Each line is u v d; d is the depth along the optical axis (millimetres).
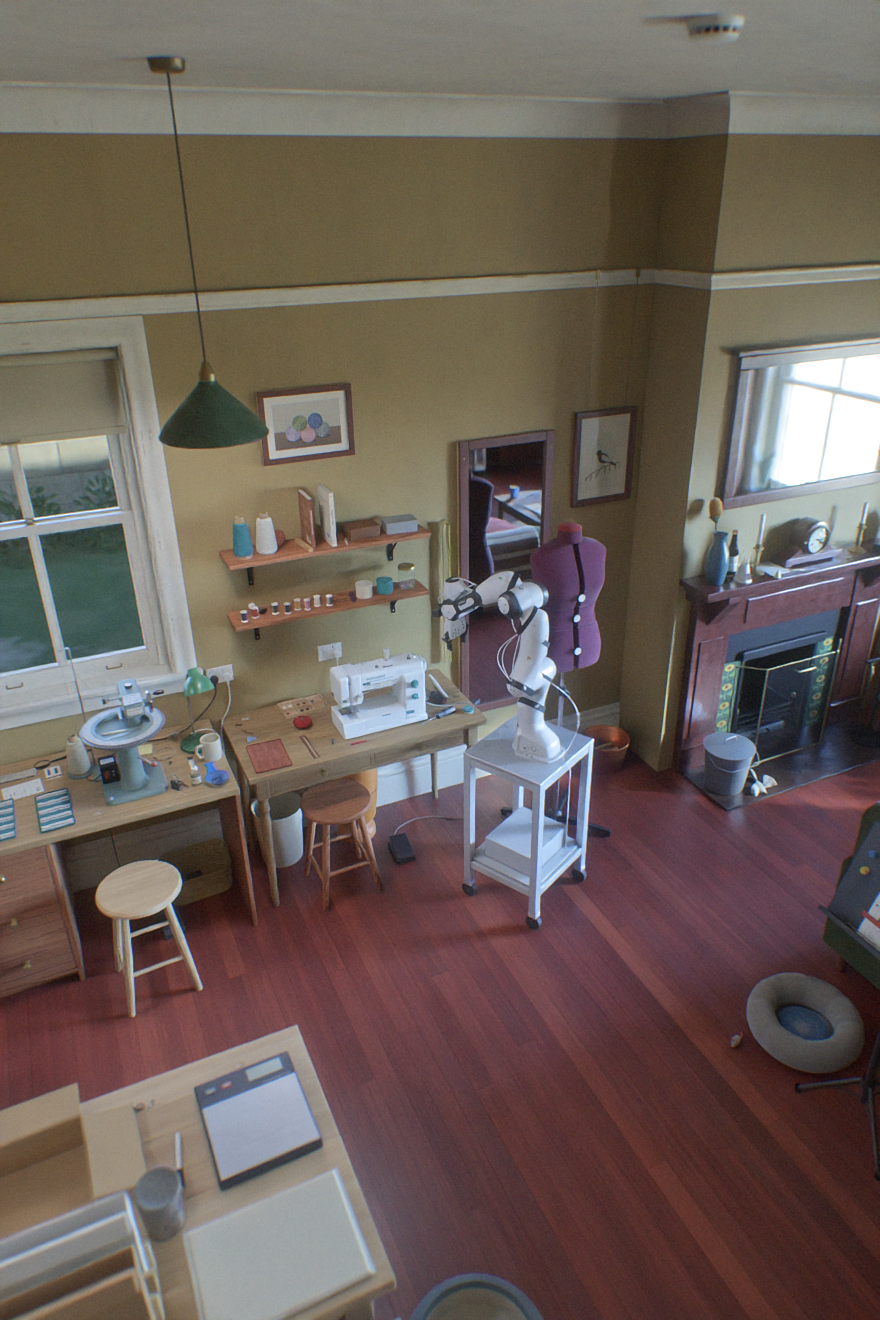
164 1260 1882
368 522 3990
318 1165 2062
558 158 3772
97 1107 2201
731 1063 3330
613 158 3873
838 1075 3279
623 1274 2687
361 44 2218
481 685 4724
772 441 4358
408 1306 2618
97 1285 1580
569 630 4010
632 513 4701
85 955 3850
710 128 3680
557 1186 2928
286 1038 2373
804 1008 3494
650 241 4107
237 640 4051
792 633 4975
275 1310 1783
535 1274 2691
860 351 4337
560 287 4004
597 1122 3127
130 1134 2049
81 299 3225
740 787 4771
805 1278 2671
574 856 4073
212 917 4043
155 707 4016
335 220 3502
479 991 3647
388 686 4392
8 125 2948
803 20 1991
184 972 3758
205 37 2087
